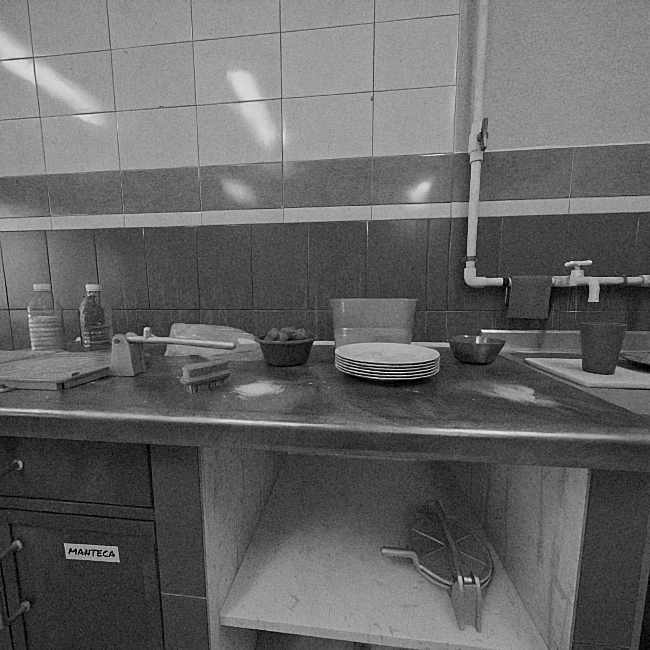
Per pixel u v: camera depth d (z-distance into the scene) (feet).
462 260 3.174
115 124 3.447
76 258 3.699
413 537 2.245
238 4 3.151
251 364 2.463
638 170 2.928
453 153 3.098
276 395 1.701
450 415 1.413
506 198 3.087
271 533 2.432
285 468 3.342
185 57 3.274
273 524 2.527
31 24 3.417
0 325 3.933
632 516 1.359
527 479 1.854
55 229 3.692
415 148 3.125
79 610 1.814
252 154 3.317
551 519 1.625
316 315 3.452
